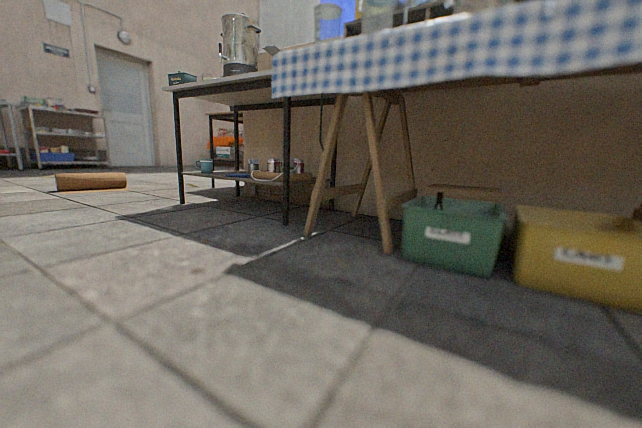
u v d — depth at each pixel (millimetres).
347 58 925
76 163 4178
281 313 632
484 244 848
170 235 1172
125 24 4893
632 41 591
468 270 886
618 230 923
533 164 1298
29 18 3908
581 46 635
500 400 423
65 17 4220
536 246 780
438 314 653
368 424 376
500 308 692
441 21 774
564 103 1209
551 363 506
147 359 478
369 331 580
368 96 989
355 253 1045
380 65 875
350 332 574
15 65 3859
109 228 1237
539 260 782
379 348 527
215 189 2662
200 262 902
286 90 1076
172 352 496
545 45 666
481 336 577
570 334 596
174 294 696
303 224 1450
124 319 589
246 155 2263
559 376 476
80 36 4400
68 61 4323
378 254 1044
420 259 959
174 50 5678
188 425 365
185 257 939
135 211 1591
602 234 700
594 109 1164
